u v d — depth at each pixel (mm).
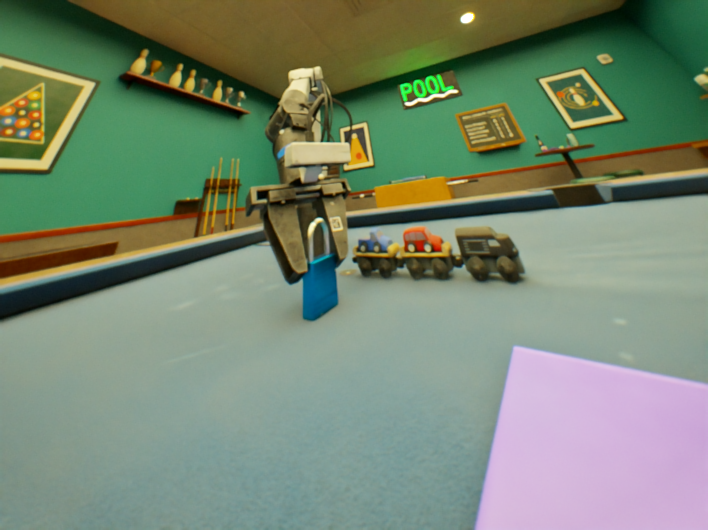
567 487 69
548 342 145
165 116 2741
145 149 2456
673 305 163
